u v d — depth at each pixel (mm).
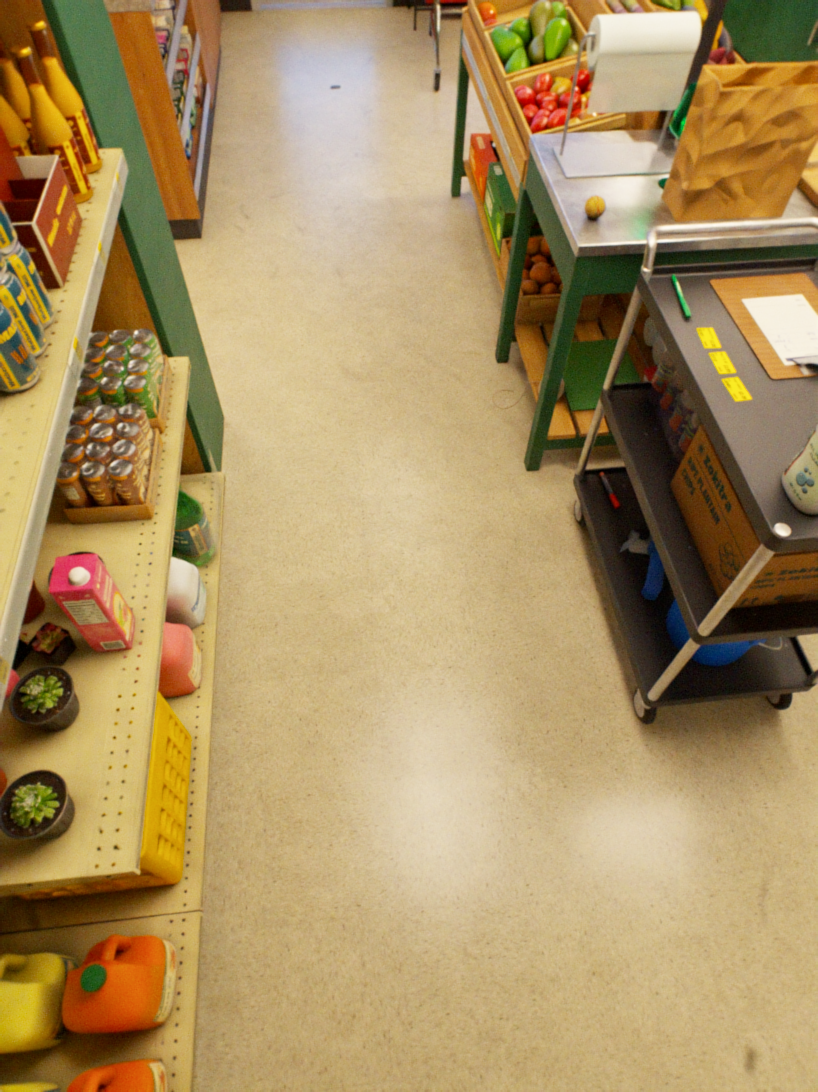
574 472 2357
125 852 1102
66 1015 1194
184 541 1831
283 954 1542
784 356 1418
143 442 1466
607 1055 1444
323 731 1833
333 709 1868
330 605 2052
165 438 1612
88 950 1414
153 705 1275
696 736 1835
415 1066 1430
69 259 1130
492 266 3030
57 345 1019
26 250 972
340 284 2946
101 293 1637
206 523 1849
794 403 1346
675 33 1620
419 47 4354
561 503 2280
